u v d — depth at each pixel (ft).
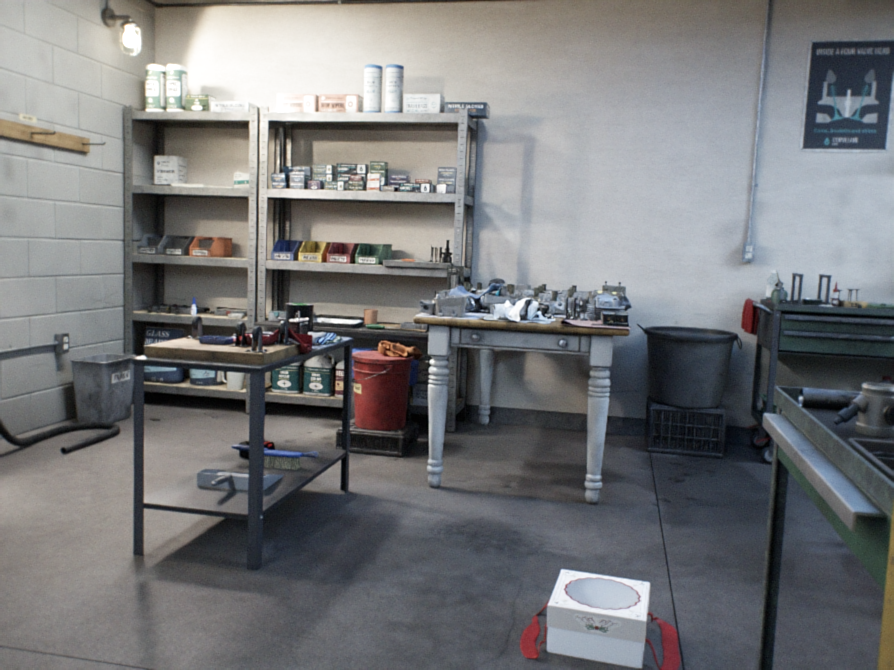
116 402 14.849
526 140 15.542
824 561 9.411
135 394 8.582
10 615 7.298
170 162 16.621
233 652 6.787
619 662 6.837
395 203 16.163
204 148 16.934
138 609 7.501
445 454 13.536
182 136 17.011
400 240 16.247
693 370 13.822
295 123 16.376
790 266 14.774
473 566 8.816
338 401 15.582
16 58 13.172
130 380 15.199
